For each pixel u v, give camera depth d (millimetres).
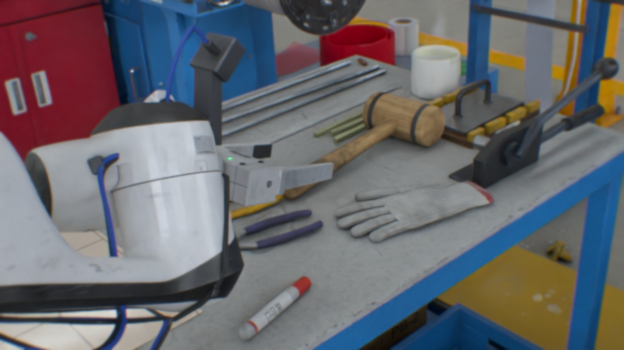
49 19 2538
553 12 2662
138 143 611
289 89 1560
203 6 1771
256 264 998
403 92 1509
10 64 2500
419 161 1237
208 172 631
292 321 888
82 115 2736
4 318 492
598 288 1403
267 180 786
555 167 1191
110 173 621
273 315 886
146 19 2602
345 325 888
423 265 974
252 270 986
